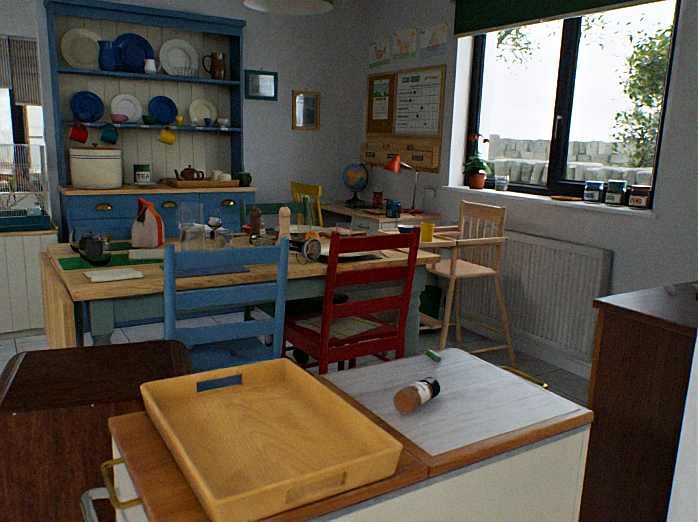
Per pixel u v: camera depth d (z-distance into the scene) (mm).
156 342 1761
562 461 1085
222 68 4076
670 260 2825
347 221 5100
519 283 3522
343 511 831
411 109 4386
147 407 1015
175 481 841
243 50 4339
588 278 3108
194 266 1896
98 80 3852
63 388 1431
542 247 3346
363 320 2667
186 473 826
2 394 1390
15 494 1368
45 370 1533
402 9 4402
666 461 1541
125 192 3672
